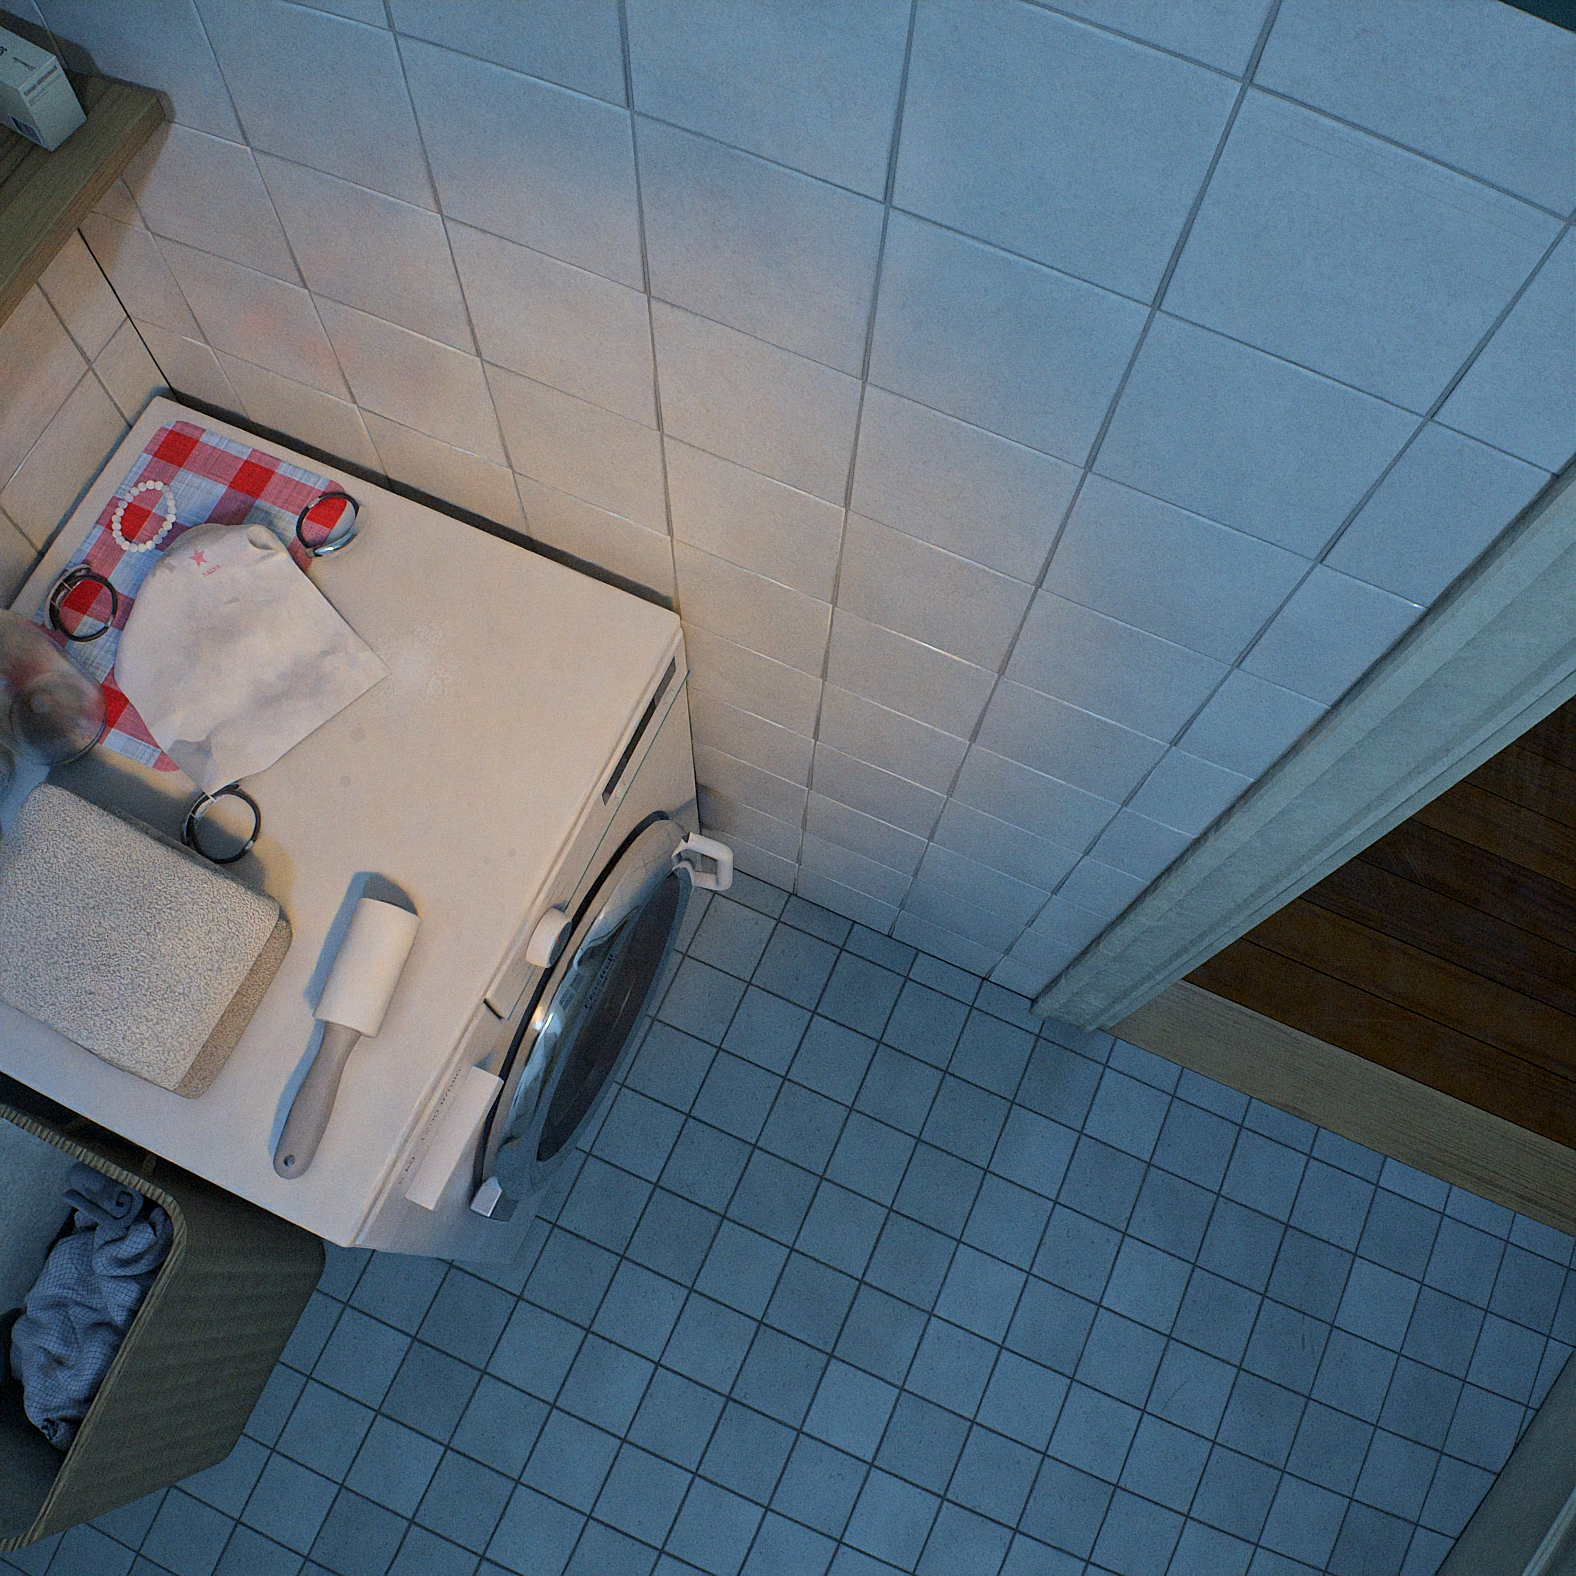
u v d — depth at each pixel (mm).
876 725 1366
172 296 1180
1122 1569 1782
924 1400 1842
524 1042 1322
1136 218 680
